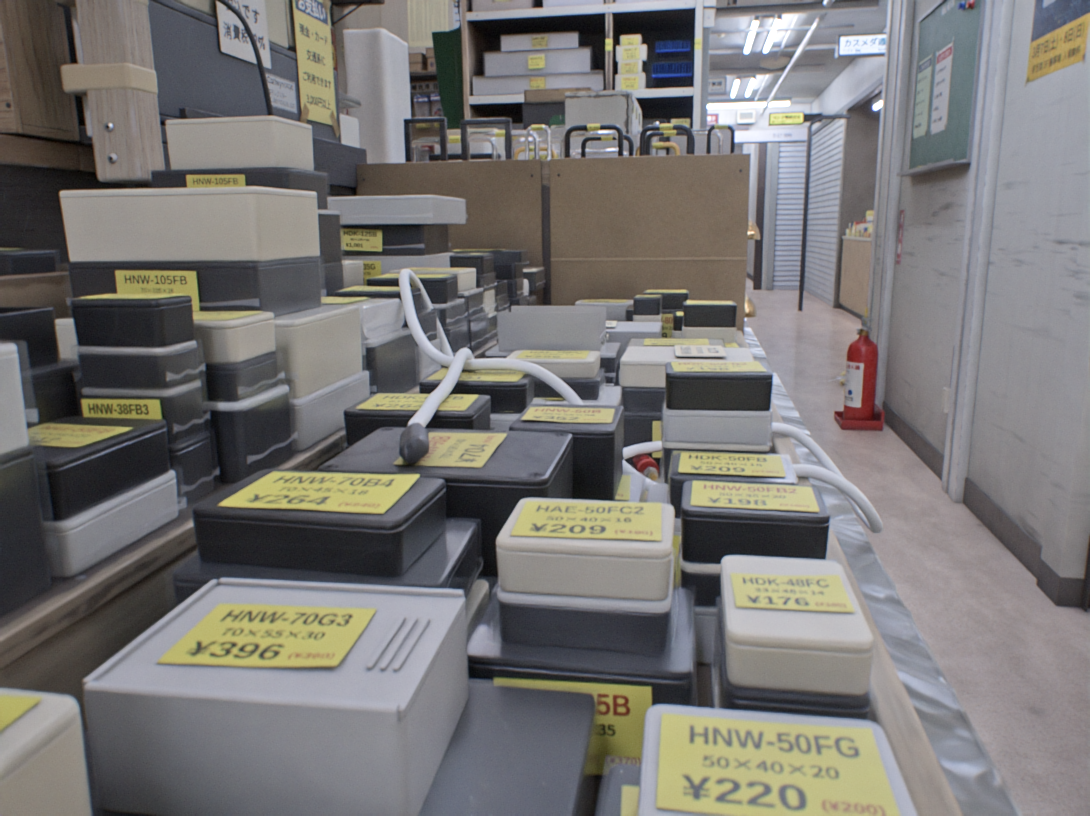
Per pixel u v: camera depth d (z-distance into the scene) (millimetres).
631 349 580
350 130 1375
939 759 266
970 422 2692
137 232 403
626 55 2469
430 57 4087
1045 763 1428
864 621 195
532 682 231
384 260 794
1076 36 2023
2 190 638
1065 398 1992
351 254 801
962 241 2842
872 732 172
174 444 321
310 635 193
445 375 483
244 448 350
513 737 202
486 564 310
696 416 392
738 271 1046
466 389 464
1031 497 2223
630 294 1075
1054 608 1997
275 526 250
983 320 2620
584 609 234
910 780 200
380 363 501
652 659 232
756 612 200
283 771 168
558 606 235
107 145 666
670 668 227
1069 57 2059
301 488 272
